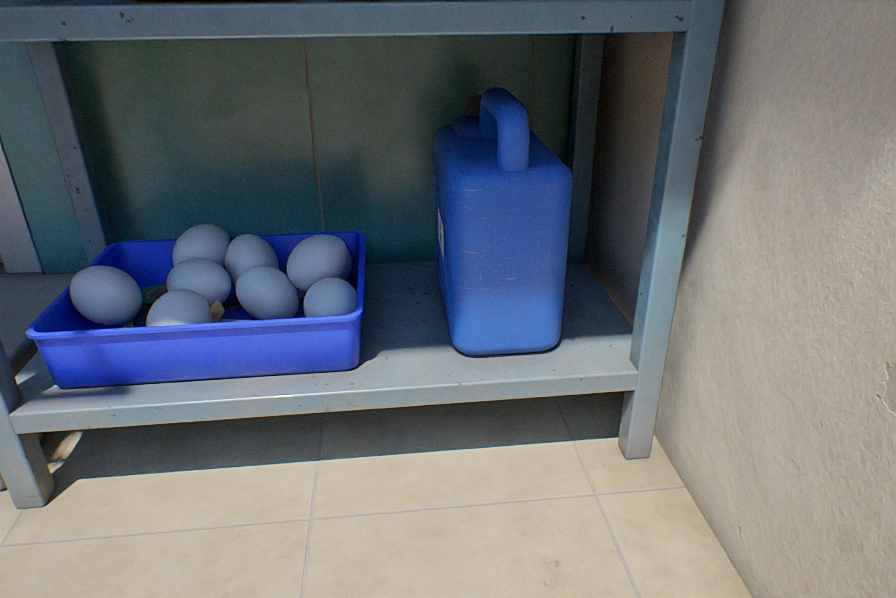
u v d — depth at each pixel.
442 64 0.853
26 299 0.845
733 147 0.564
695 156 0.581
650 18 0.525
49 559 0.616
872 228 0.407
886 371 0.402
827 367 0.457
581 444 0.762
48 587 0.588
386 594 0.579
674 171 0.585
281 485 0.704
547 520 0.657
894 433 0.398
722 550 0.621
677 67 0.553
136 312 0.715
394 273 0.912
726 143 0.575
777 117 0.499
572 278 0.893
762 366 0.538
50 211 0.882
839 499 0.452
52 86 0.765
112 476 0.718
